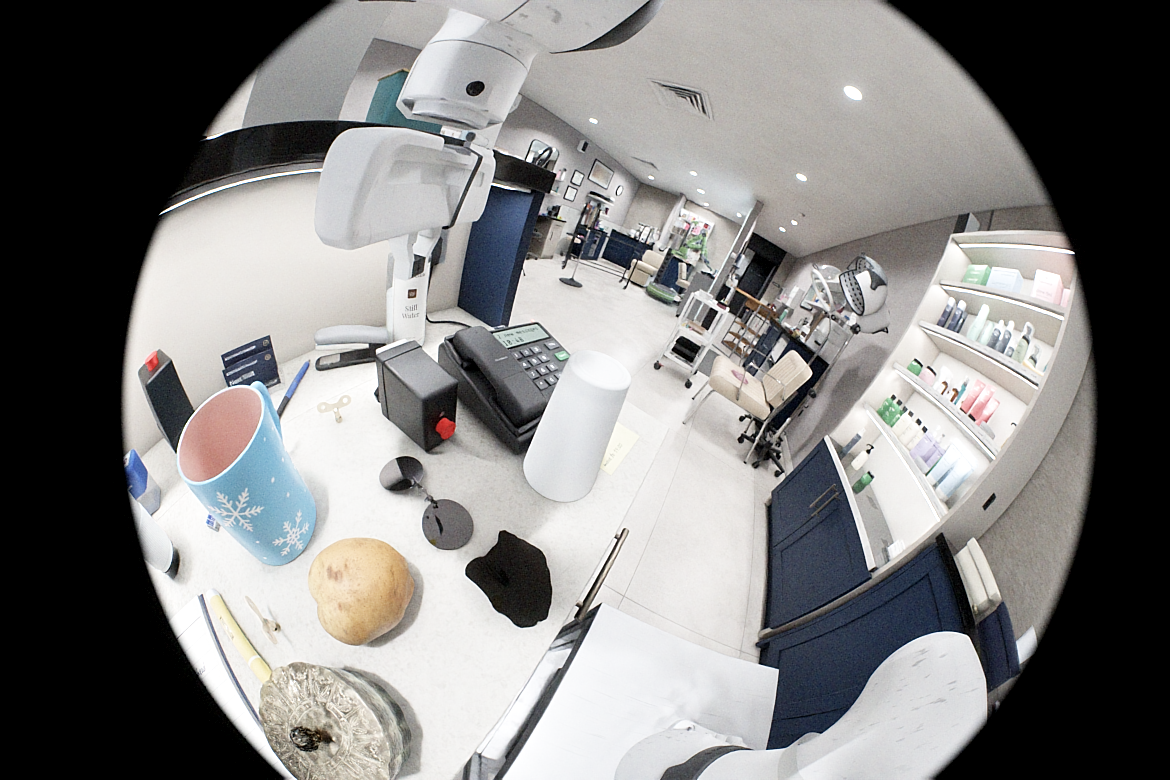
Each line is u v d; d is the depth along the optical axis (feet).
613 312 11.555
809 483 4.146
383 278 1.148
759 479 6.114
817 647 1.887
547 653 1.877
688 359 8.585
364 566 0.380
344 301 0.990
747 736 0.693
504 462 1.012
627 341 9.477
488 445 1.040
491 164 0.647
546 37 0.204
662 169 14.504
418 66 0.205
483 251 1.530
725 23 1.519
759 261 28.243
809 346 7.370
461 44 0.191
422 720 0.289
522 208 1.309
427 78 0.230
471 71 0.256
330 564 0.332
